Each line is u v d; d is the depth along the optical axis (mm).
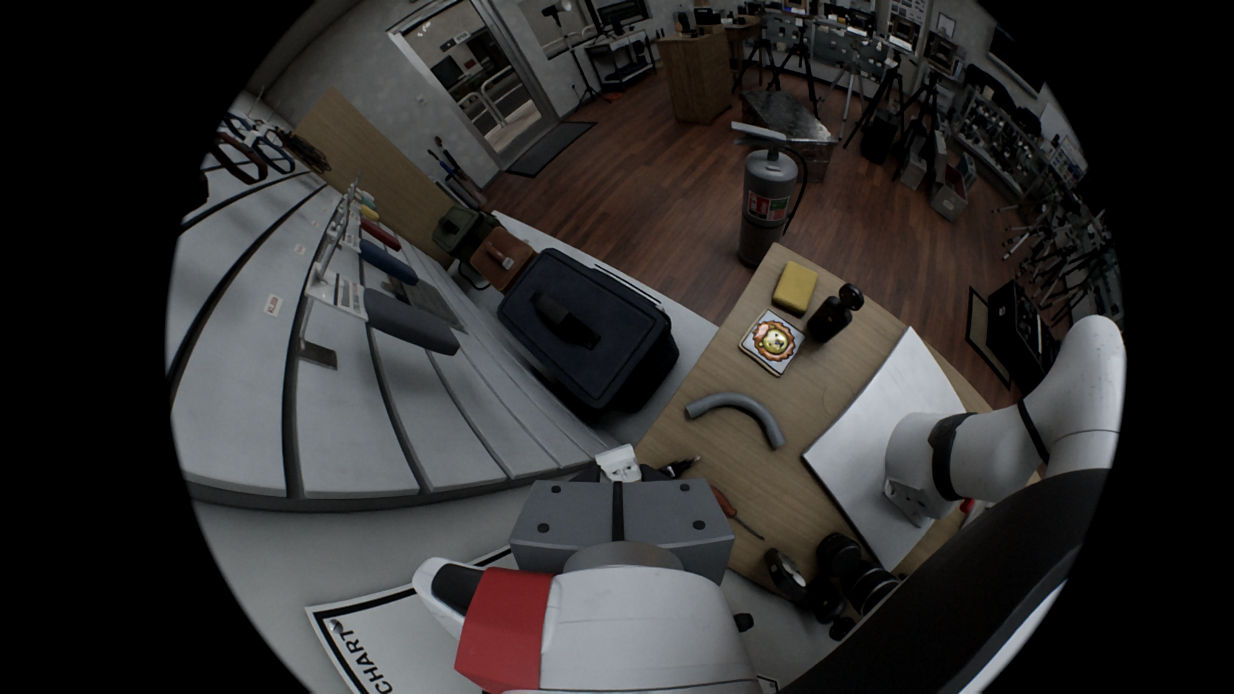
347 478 81
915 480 222
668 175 1636
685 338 707
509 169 2234
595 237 1608
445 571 61
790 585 220
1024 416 69
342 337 160
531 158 2182
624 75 2117
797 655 146
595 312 500
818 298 417
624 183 1706
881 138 1072
